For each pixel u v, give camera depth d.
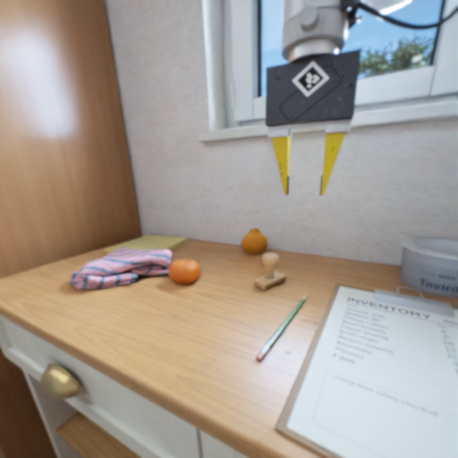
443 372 0.254
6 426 0.624
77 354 0.314
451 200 0.481
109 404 0.360
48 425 0.631
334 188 0.576
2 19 0.527
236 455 0.230
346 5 0.254
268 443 0.196
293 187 0.621
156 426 0.308
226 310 0.386
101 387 0.355
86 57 0.686
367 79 0.540
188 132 0.719
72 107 0.670
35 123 0.601
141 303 0.414
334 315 0.358
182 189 0.792
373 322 0.340
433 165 0.479
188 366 0.276
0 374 0.600
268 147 0.621
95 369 0.301
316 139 0.563
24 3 0.556
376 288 0.444
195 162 0.738
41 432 0.702
